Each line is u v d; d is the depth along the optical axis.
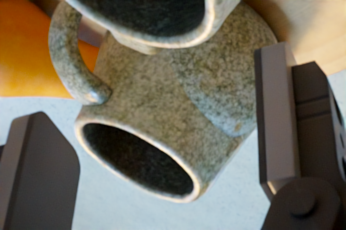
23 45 0.454
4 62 0.452
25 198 0.156
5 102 3.011
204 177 0.358
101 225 3.921
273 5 0.369
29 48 0.457
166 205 3.139
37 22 0.463
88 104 0.358
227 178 2.585
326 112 0.140
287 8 0.366
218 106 0.350
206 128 0.351
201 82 0.347
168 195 0.396
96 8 0.270
